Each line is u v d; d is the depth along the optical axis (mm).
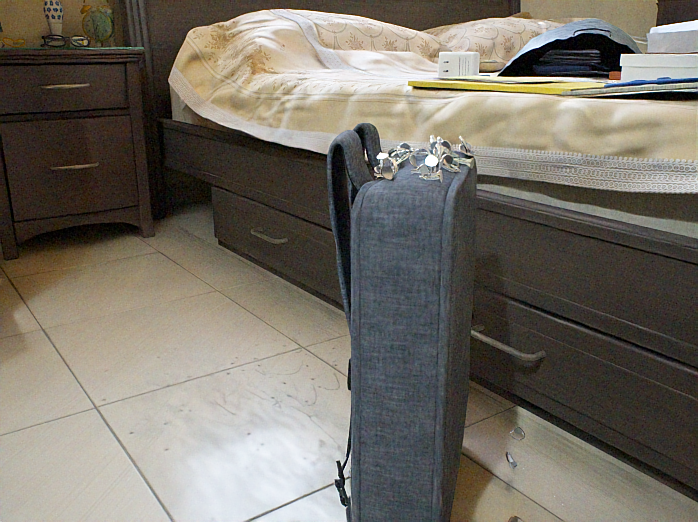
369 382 698
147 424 1076
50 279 1747
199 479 939
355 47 2032
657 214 884
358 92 1368
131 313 1523
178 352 1328
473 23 2510
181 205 2551
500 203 1050
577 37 1789
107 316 1507
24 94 1810
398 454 713
